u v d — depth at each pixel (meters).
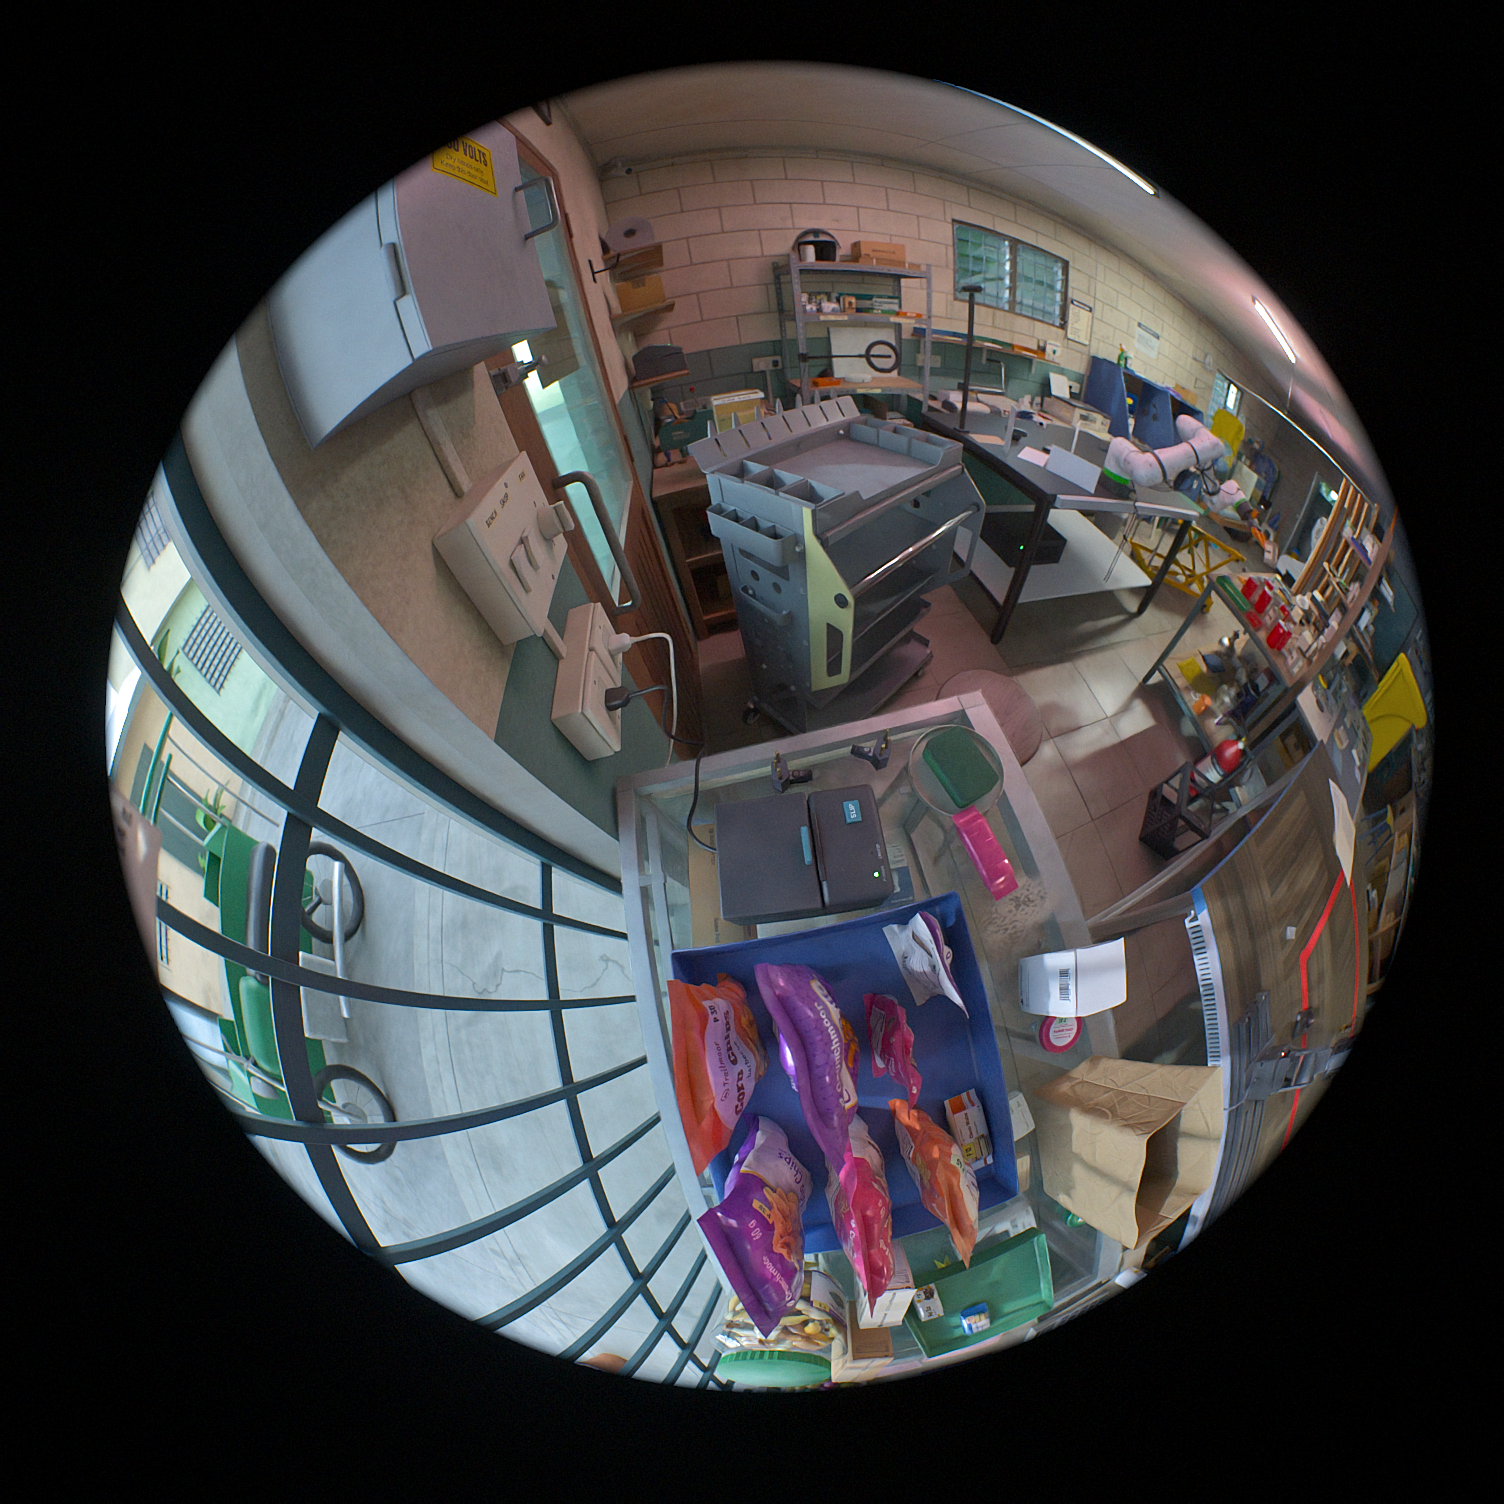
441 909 1.335
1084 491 1.124
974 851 0.384
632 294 0.832
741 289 1.408
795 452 1.000
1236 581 0.962
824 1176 0.227
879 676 1.612
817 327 1.676
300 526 0.090
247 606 0.085
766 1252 0.096
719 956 0.371
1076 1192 0.107
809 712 1.553
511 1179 0.652
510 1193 0.600
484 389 0.255
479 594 0.259
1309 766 0.445
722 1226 0.104
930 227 0.990
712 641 1.986
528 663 0.350
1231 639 1.298
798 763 0.577
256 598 0.093
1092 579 1.707
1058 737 1.501
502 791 0.331
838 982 0.346
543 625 0.313
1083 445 1.480
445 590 0.228
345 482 0.114
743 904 0.325
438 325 0.077
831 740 0.502
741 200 0.860
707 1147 0.156
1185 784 0.999
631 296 0.838
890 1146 0.239
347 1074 0.645
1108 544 1.898
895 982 0.338
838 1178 0.174
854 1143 0.194
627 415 1.089
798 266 1.187
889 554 1.105
